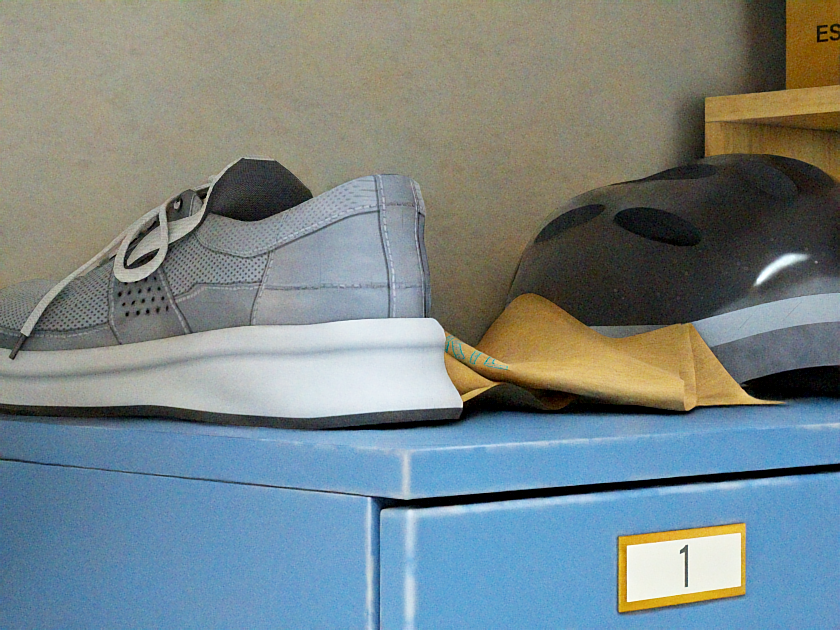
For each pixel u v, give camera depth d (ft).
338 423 2.867
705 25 5.137
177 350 3.094
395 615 2.509
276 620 2.666
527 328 3.468
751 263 3.697
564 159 4.807
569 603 2.673
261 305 2.978
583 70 4.848
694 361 3.699
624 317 3.777
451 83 4.569
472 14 4.611
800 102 4.776
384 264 2.913
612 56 4.914
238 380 2.972
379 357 2.888
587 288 3.846
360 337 2.885
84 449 2.983
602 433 2.797
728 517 2.883
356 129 4.388
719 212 3.758
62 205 3.908
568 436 2.733
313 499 2.612
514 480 2.606
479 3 4.625
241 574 2.719
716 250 3.726
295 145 4.279
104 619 2.948
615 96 4.921
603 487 3.548
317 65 4.317
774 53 5.317
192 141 4.107
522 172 4.716
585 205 3.978
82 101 3.937
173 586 2.828
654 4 5.012
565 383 3.255
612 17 4.913
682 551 2.809
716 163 3.869
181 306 3.120
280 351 2.942
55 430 3.038
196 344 3.068
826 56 4.909
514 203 4.699
